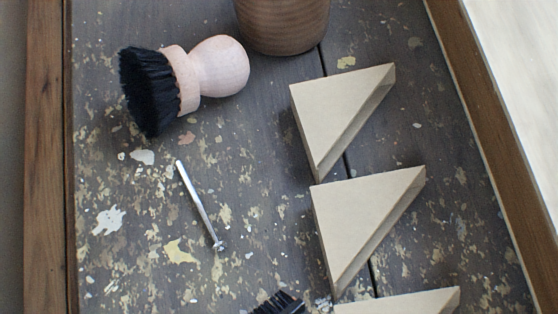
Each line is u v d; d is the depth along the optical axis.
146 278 0.816
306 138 0.859
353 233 0.798
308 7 0.912
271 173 0.872
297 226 0.837
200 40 0.974
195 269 0.818
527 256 0.752
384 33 0.964
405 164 0.868
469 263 0.804
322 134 0.861
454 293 0.761
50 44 2.279
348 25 0.973
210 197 0.860
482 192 0.845
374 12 0.982
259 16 0.914
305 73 0.939
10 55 1.331
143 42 0.978
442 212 0.836
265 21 0.916
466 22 0.811
